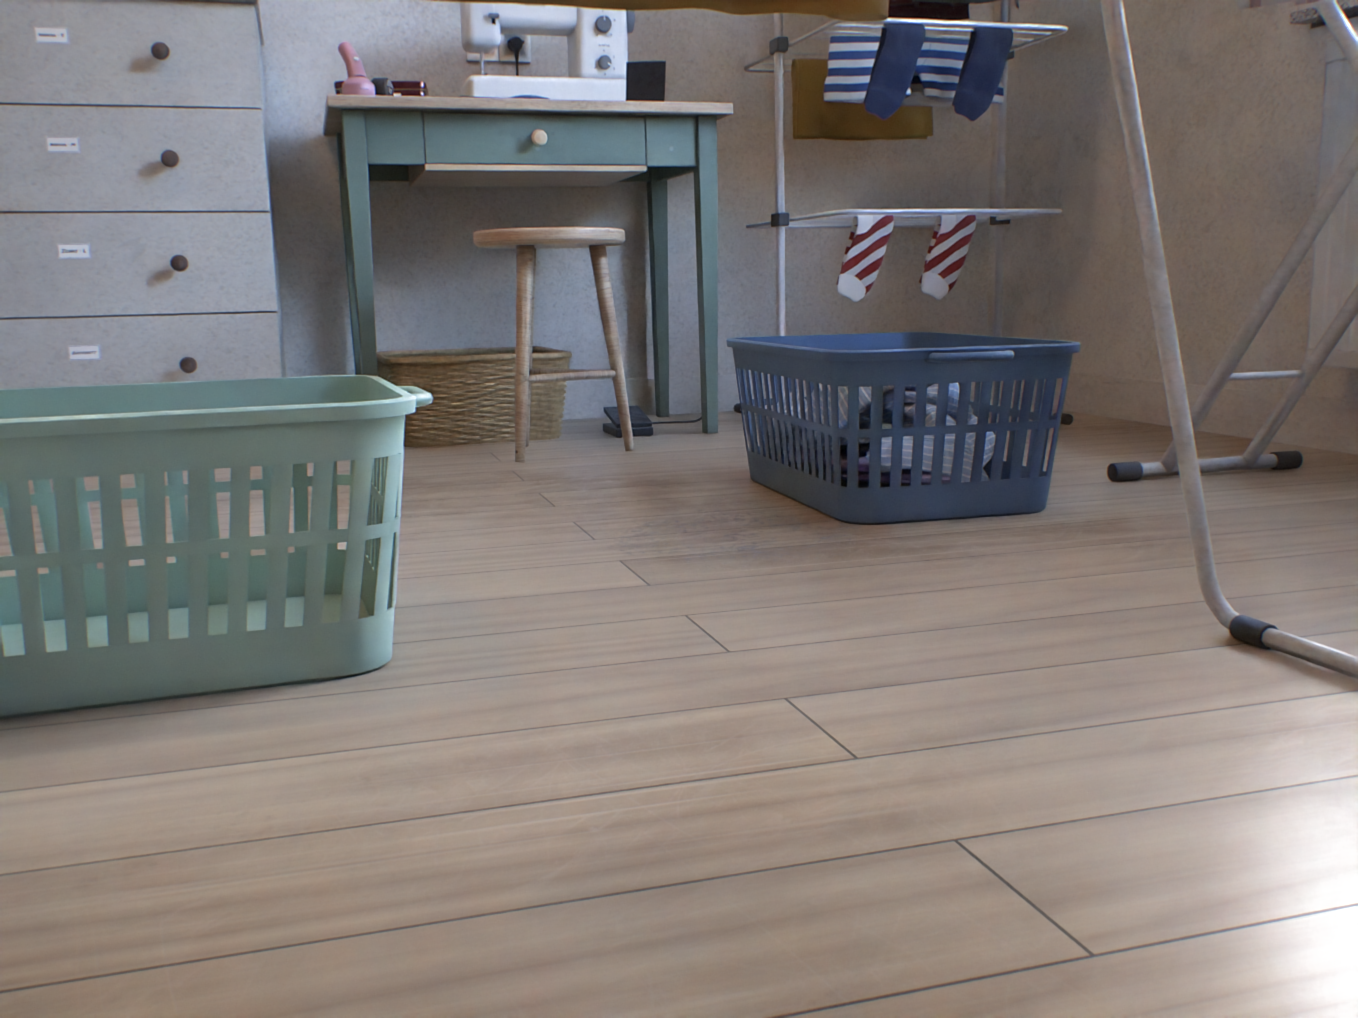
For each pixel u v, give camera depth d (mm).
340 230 3132
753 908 699
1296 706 1007
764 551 1637
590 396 3370
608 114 2789
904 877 732
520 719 1015
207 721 1027
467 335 3262
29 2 2443
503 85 2880
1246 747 922
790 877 735
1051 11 3271
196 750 961
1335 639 1189
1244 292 2672
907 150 3529
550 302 3310
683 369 3444
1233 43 2652
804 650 1190
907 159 3533
